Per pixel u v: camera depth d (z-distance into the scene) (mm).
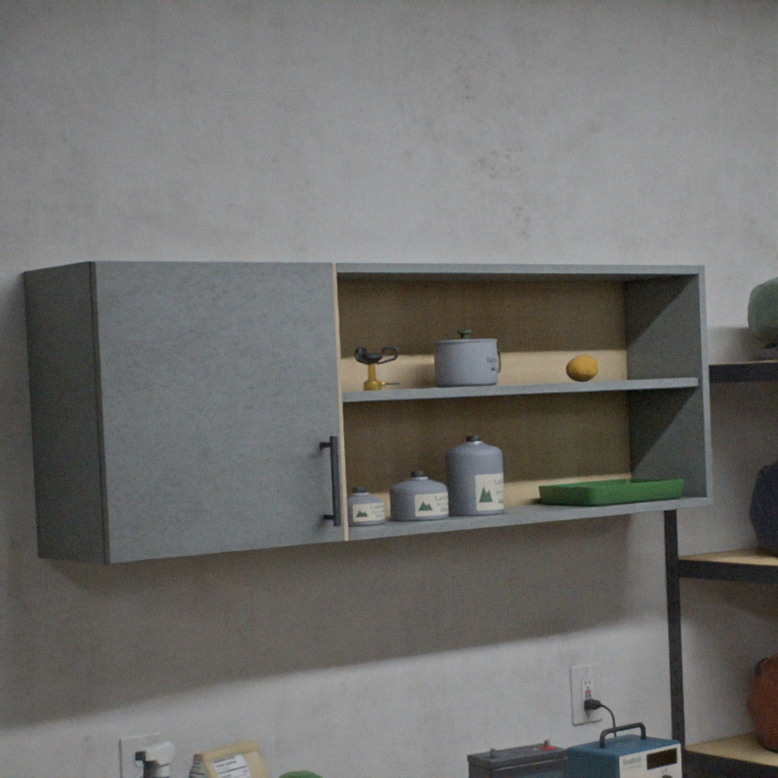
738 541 4455
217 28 3615
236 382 3335
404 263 3571
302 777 3610
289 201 3714
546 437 4080
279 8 3696
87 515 3245
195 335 3285
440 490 3699
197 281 3287
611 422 4190
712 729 4410
